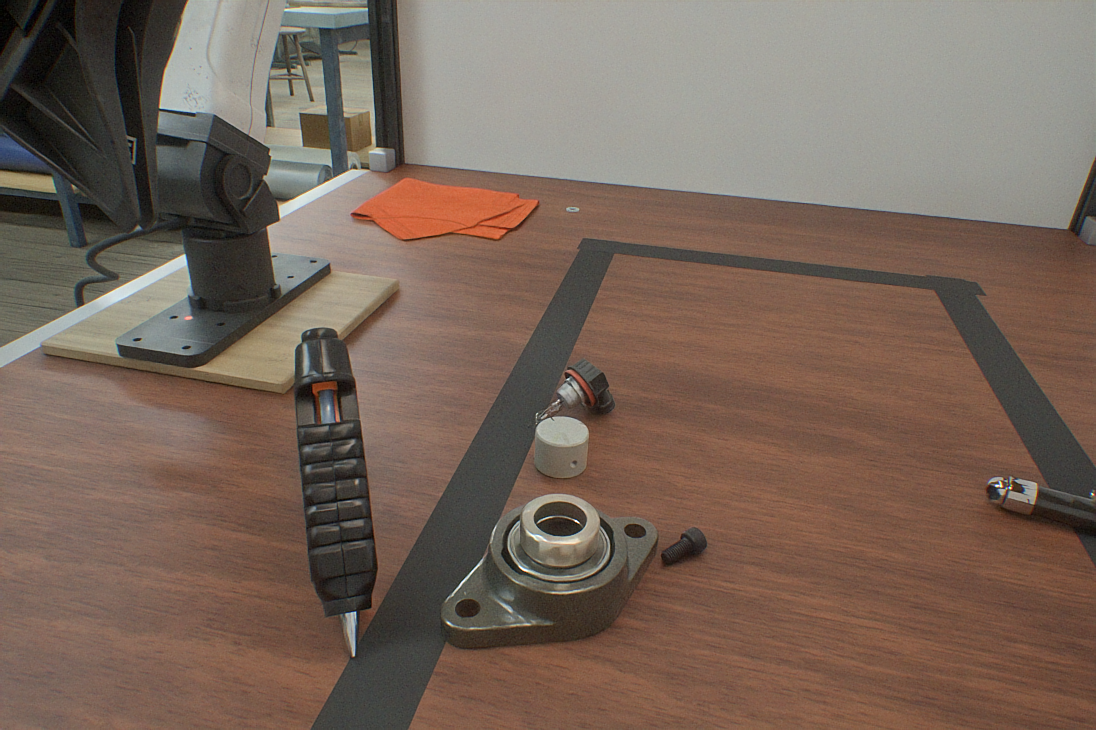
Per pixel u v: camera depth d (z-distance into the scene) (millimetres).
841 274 766
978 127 908
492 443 476
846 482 455
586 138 1024
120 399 505
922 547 406
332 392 359
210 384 527
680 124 987
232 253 566
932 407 538
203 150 508
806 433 501
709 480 451
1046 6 839
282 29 5455
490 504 423
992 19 856
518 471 451
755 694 320
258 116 552
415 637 339
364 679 318
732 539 405
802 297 709
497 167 1072
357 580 327
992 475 467
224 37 522
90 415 487
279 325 590
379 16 992
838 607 365
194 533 393
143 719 298
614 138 1015
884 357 605
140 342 535
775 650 341
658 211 937
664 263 775
